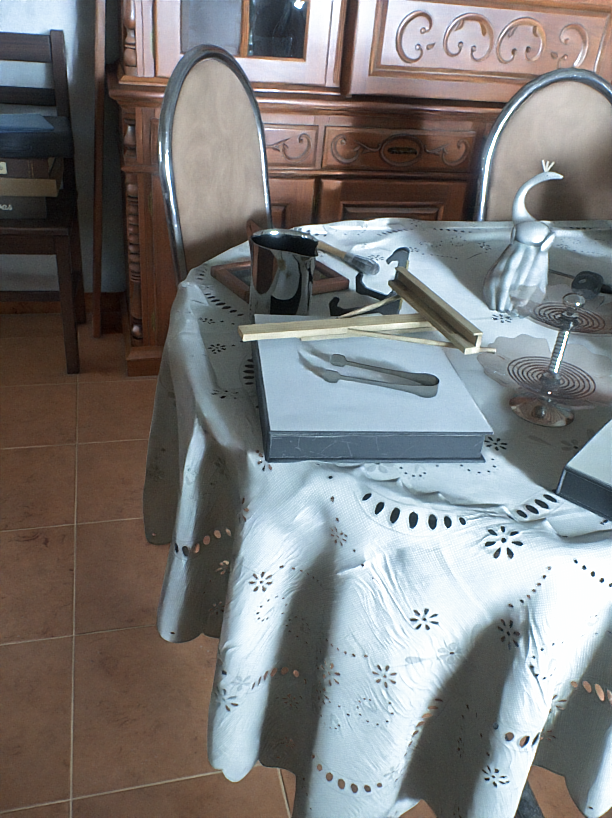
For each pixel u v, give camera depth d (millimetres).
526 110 1422
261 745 916
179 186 1206
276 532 705
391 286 925
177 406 872
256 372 780
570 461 658
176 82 1164
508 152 1440
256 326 797
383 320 839
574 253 1270
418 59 2017
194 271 1054
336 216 2177
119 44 2157
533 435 753
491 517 624
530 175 1471
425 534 619
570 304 723
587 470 648
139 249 2108
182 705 1304
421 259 1195
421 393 726
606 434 703
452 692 732
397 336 807
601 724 688
